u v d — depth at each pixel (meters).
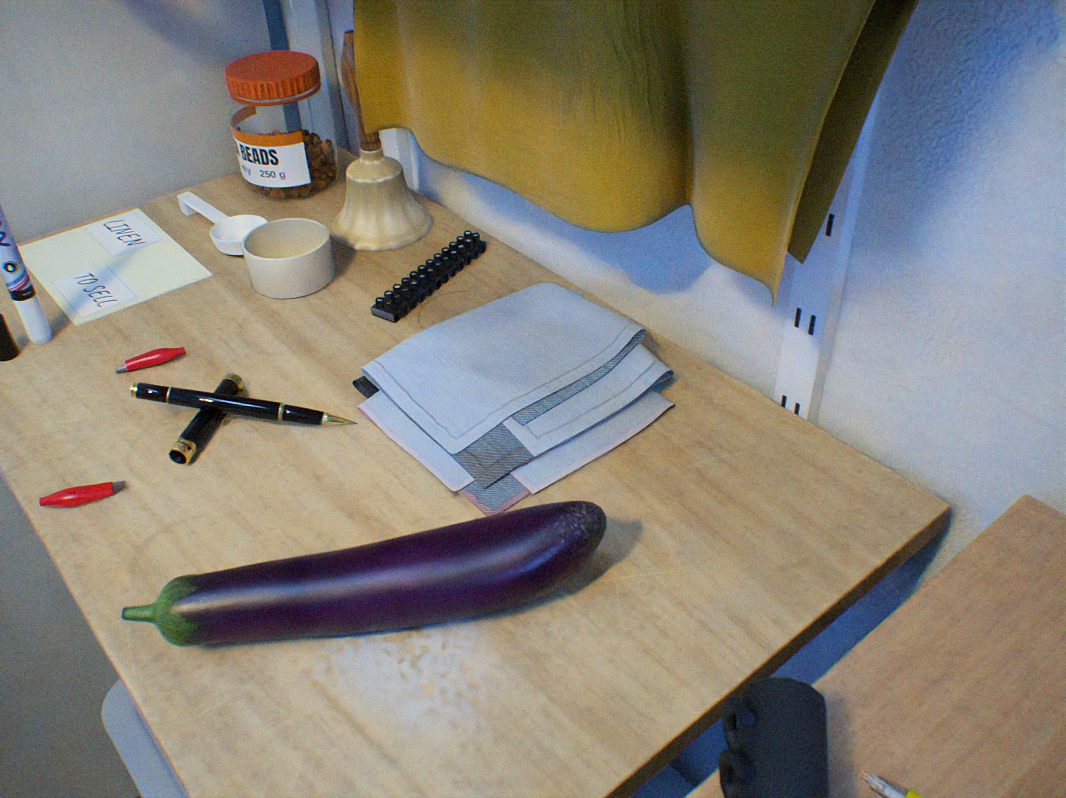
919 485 0.551
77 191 0.842
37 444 0.583
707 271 0.615
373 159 0.746
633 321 0.671
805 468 0.547
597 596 0.478
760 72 0.422
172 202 0.838
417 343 0.612
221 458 0.568
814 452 0.558
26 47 0.765
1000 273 0.458
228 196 0.844
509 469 0.543
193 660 0.454
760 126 0.438
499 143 0.578
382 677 0.444
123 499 0.543
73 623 1.051
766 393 0.619
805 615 0.465
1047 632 0.405
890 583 0.602
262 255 0.737
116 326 0.684
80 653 1.076
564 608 0.473
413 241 0.766
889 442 0.555
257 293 0.714
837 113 0.427
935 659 0.396
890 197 0.487
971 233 0.461
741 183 0.459
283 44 2.215
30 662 1.038
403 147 0.841
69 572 0.501
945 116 0.447
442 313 0.686
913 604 0.419
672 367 0.627
